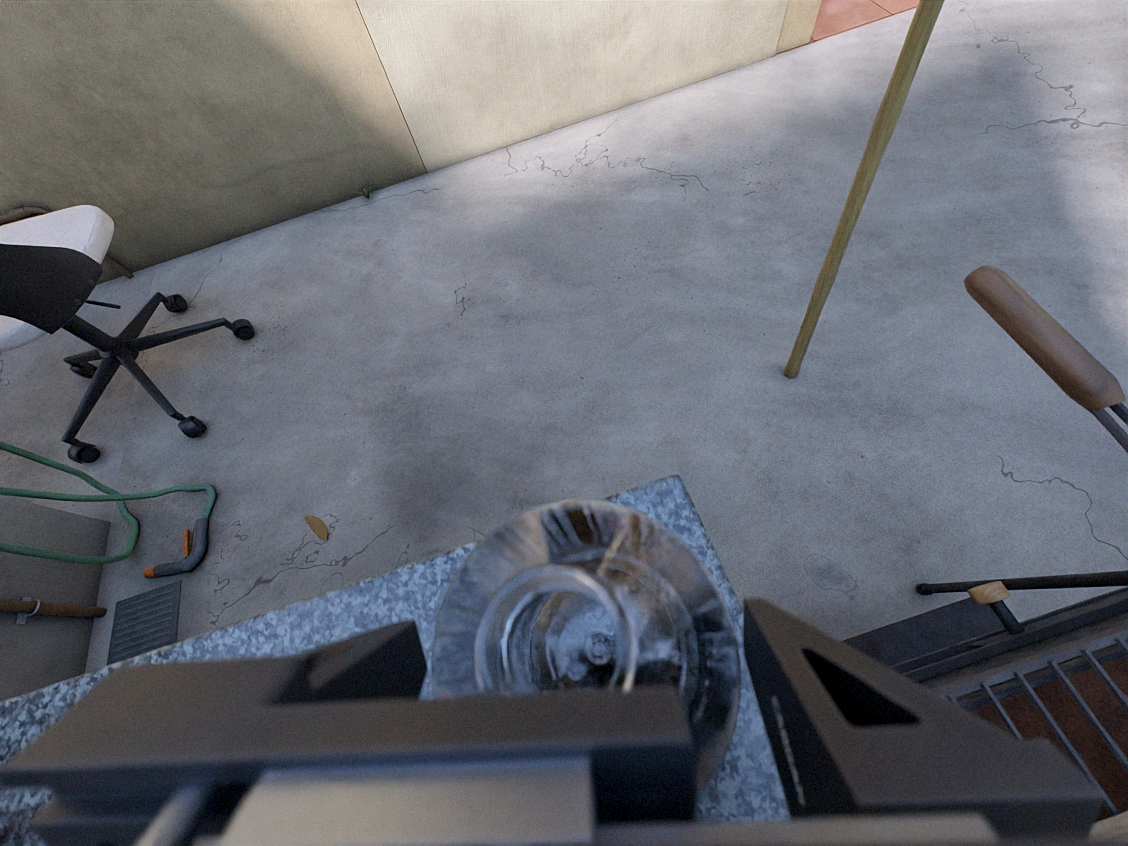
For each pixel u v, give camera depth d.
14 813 0.218
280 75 1.430
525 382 1.311
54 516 1.175
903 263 1.298
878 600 0.944
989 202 1.348
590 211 1.583
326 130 1.593
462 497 1.183
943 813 0.064
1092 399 0.311
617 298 1.396
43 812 0.062
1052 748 0.068
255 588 1.157
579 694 0.057
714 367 1.241
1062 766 0.065
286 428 1.365
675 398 1.217
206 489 1.294
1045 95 1.505
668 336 1.307
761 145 1.602
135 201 1.609
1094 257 1.217
